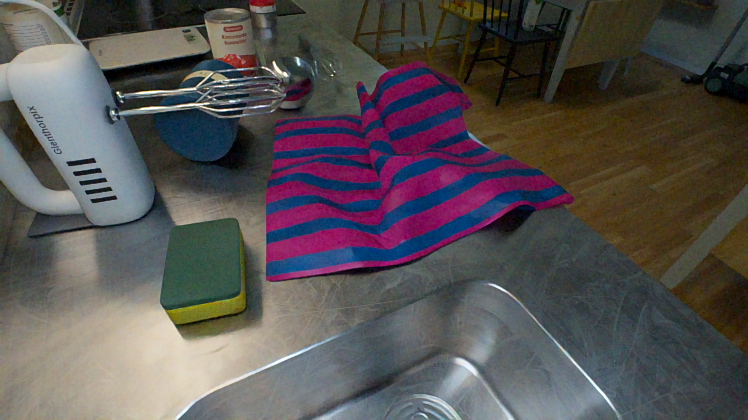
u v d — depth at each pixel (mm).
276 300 339
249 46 631
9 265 351
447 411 361
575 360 309
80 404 264
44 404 262
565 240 413
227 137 462
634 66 3381
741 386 296
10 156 341
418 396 371
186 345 303
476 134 2310
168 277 313
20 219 396
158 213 414
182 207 423
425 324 382
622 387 293
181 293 302
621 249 1644
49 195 385
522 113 2550
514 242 407
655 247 1662
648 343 323
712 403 285
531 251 398
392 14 3068
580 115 2578
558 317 339
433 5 3191
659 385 295
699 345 323
